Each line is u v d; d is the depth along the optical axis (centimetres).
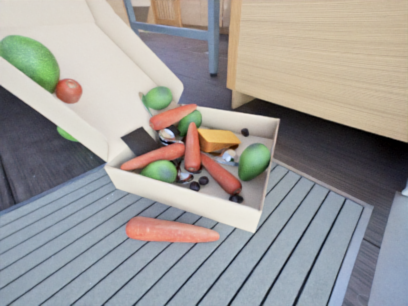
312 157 49.0
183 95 82.5
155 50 161.3
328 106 48.1
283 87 53.7
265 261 29.4
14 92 31.9
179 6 263.1
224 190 38.6
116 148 39.6
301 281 27.4
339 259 29.7
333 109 47.6
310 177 43.4
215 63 98.2
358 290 26.8
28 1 38.5
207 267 28.8
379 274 28.2
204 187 41.1
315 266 28.9
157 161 37.6
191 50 160.3
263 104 74.6
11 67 27.7
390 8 34.1
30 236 33.2
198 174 44.3
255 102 76.2
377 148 51.7
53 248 31.4
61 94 34.9
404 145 52.7
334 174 44.1
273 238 32.3
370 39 37.3
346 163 47.1
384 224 34.4
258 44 52.4
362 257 30.0
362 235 32.7
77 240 32.3
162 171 35.9
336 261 29.5
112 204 38.0
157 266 29.0
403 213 35.8
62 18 43.5
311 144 53.5
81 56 43.2
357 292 26.6
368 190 40.4
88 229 33.8
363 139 55.2
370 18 36.1
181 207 36.2
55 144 54.4
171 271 28.4
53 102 30.0
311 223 34.4
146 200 38.7
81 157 49.7
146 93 51.6
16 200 39.1
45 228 34.3
